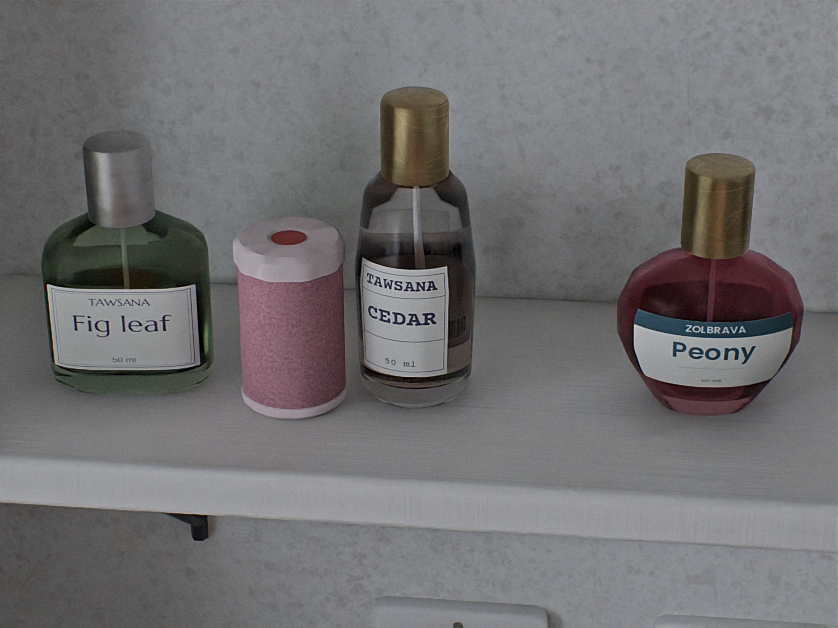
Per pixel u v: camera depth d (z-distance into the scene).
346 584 0.883
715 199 0.671
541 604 0.875
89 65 0.781
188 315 0.713
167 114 0.787
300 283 0.684
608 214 0.784
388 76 0.768
